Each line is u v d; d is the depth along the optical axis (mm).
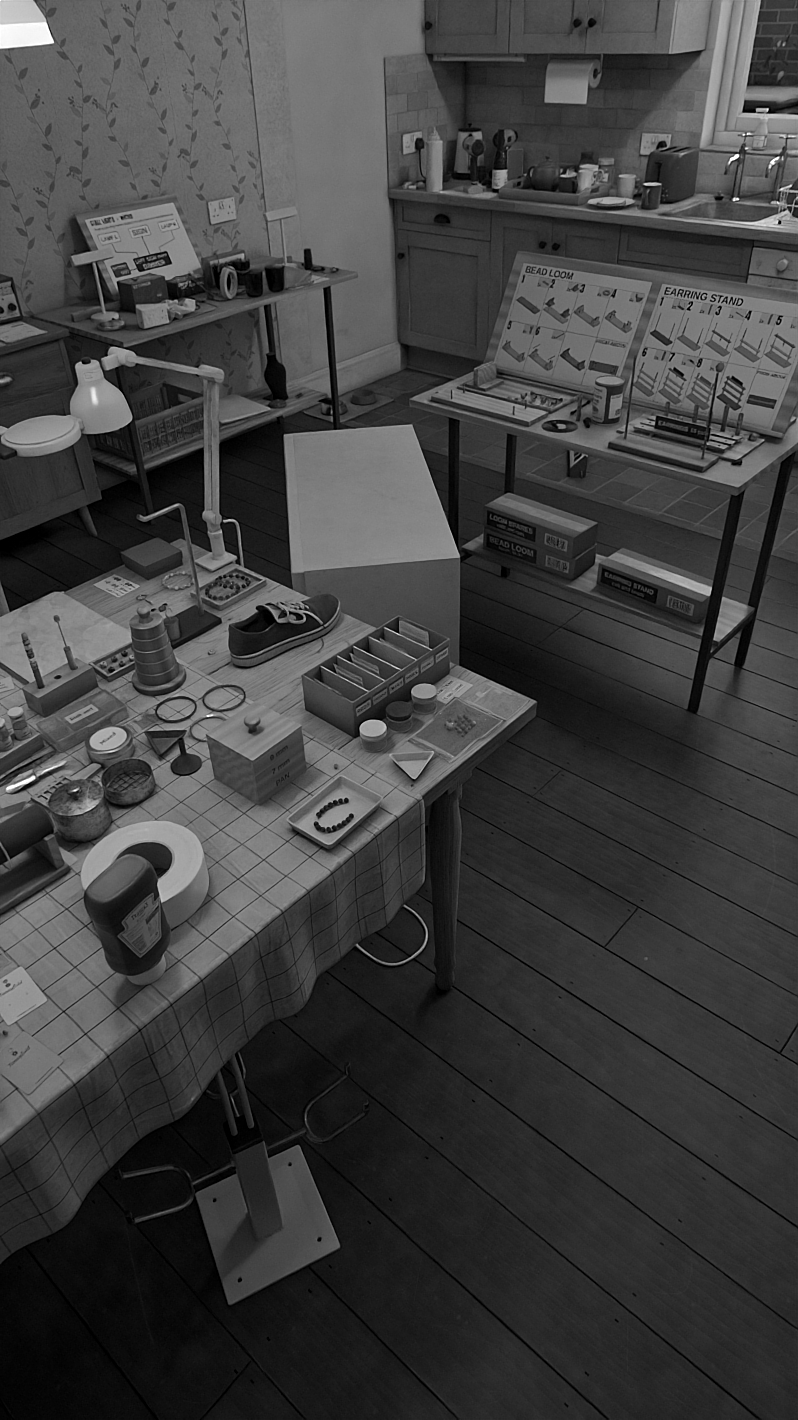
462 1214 1616
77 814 1278
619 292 2553
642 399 2529
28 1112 994
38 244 3488
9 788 1404
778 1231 1576
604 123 4412
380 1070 1837
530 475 4053
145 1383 1434
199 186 3891
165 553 1925
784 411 2312
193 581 1883
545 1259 1554
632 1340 1457
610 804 2410
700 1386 1406
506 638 3044
